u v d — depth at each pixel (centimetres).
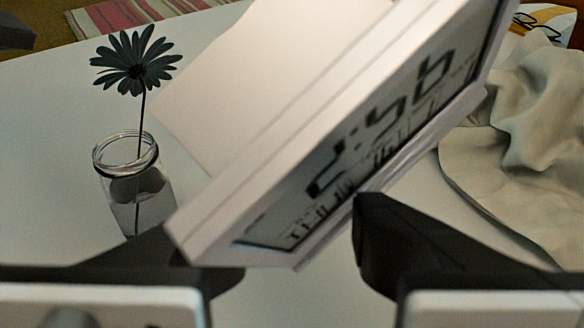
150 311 6.5
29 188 38.1
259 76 15.8
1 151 42.4
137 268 7.3
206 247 7.8
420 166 38.5
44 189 37.9
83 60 57.0
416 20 7.8
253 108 15.7
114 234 33.7
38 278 7.1
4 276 7.1
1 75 54.8
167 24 65.2
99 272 7.2
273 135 8.0
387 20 7.9
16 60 57.9
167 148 41.8
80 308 6.5
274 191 8.0
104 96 49.7
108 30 263.8
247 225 8.4
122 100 48.9
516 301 6.3
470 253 9.6
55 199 36.9
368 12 15.5
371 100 8.0
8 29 17.3
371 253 11.8
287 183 8.2
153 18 275.6
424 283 6.8
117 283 6.9
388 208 12.2
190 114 15.9
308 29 15.7
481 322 6.3
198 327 6.7
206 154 15.8
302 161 7.9
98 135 43.9
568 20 87.5
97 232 33.9
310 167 8.4
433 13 7.7
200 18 66.5
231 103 15.8
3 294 6.6
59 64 56.4
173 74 53.1
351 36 15.5
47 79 53.4
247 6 69.7
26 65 56.6
